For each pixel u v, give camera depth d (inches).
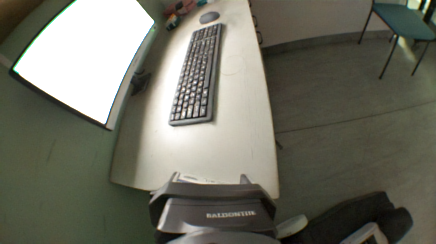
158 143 16.20
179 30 27.63
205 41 19.82
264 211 3.99
